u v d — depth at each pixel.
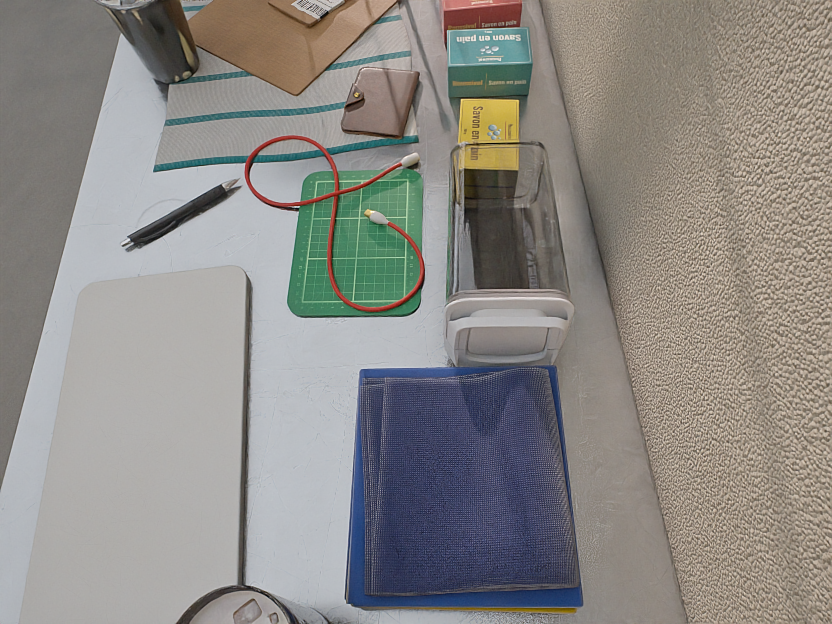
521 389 0.446
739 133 0.324
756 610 0.344
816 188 0.265
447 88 0.716
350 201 0.641
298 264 0.607
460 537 0.418
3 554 0.494
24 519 0.506
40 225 1.753
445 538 0.420
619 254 0.541
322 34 0.768
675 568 0.463
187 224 0.643
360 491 0.448
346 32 0.766
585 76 0.605
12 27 2.190
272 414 0.538
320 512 0.496
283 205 0.642
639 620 0.447
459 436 0.455
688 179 0.390
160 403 0.536
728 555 0.374
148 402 0.537
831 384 0.264
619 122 0.514
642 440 0.509
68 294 0.609
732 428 0.356
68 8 2.224
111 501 0.497
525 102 0.698
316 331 0.574
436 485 0.440
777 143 0.291
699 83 0.365
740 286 0.335
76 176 1.834
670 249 0.427
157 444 0.518
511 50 0.675
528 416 0.440
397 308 0.577
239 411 0.528
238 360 0.551
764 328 0.314
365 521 0.434
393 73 0.721
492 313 0.470
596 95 0.573
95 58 2.084
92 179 0.680
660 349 0.460
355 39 0.760
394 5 0.791
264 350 0.568
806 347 0.280
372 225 0.625
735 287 0.341
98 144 0.705
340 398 0.541
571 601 0.406
